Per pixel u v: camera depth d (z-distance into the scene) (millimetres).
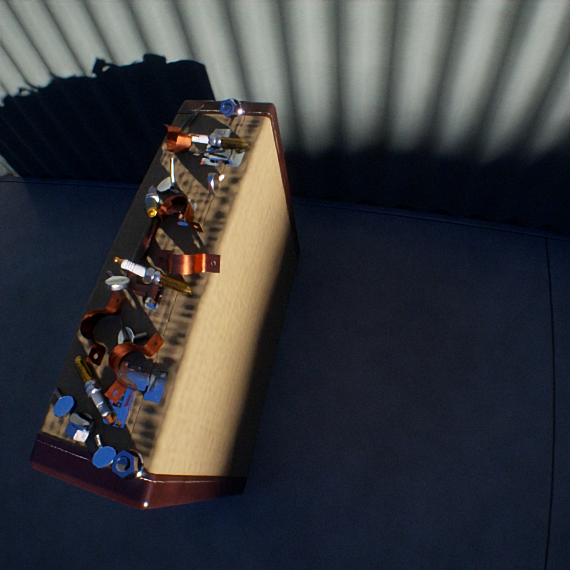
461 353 688
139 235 408
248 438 598
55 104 720
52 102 714
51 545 603
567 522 543
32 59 625
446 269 761
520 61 463
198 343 361
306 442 651
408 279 761
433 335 708
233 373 479
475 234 789
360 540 575
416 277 761
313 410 673
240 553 582
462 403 650
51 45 589
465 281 746
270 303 615
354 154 700
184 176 437
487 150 616
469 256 769
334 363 705
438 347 697
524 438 611
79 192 957
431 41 487
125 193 934
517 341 685
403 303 740
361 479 616
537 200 694
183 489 364
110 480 302
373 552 565
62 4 511
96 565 585
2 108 745
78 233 897
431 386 669
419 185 741
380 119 629
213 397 420
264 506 612
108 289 350
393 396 669
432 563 547
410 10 443
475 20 432
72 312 805
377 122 638
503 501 573
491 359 676
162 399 330
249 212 450
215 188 414
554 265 740
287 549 579
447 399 656
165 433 319
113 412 324
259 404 639
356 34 492
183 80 629
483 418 635
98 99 698
